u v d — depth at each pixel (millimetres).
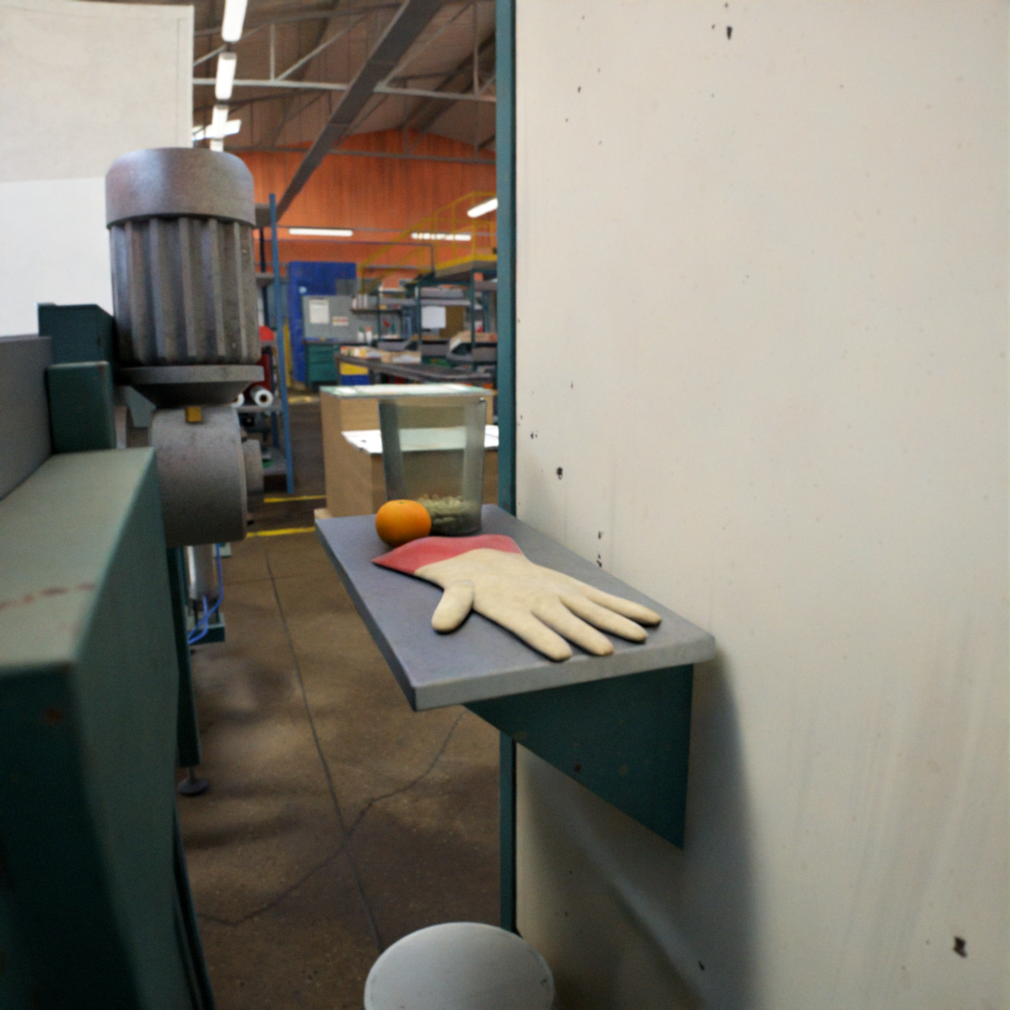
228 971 1229
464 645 556
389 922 1365
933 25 360
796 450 496
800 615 504
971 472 377
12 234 3167
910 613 421
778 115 481
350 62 13864
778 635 526
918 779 420
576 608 599
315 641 2617
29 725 194
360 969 1252
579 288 760
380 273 17186
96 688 223
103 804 209
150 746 349
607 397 723
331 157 20316
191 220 662
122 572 311
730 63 518
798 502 498
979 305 363
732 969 600
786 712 525
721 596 583
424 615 615
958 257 371
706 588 600
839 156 437
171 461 641
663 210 613
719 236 551
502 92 886
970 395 374
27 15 3858
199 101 14047
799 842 519
